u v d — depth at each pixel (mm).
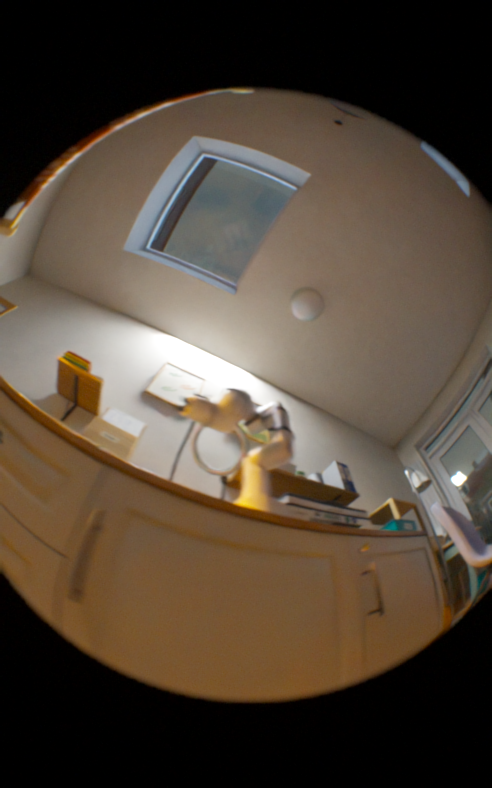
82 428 865
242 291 1874
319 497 1149
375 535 543
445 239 1356
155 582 242
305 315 1906
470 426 1888
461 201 894
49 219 1163
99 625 122
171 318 1989
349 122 670
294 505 653
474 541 381
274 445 678
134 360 1480
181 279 1802
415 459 2395
